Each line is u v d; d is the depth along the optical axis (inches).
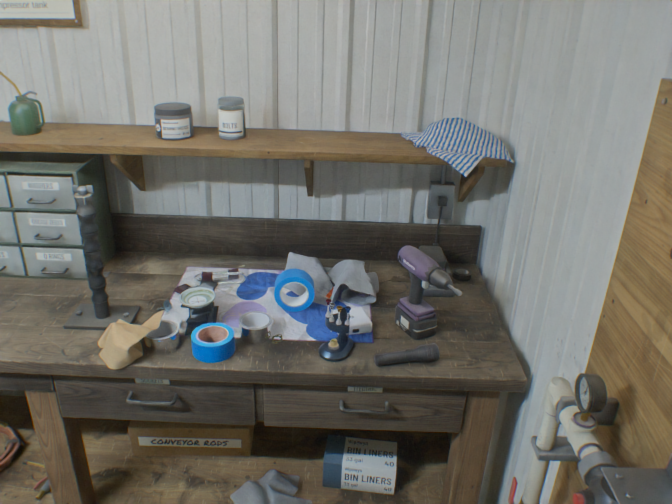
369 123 73.97
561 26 55.92
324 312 68.06
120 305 67.27
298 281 66.28
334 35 69.56
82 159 71.24
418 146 67.85
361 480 76.73
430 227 78.17
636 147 41.09
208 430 80.18
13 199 68.54
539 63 61.59
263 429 87.41
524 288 63.27
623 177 42.60
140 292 70.98
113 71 71.81
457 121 67.63
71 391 61.62
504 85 70.78
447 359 60.61
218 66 71.22
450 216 76.72
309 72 71.47
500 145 67.74
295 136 70.59
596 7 48.18
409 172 75.93
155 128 68.05
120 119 74.39
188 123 67.53
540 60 61.43
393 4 67.94
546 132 59.11
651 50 39.07
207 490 76.82
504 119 71.48
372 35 69.34
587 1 50.00
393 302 70.66
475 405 61.83
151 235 79.47
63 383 61.18
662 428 33.83
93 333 62.86
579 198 49.31
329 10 68.37
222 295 70.84
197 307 61.15
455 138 66.79
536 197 59.53
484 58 70.34
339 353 59.85
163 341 59.43
